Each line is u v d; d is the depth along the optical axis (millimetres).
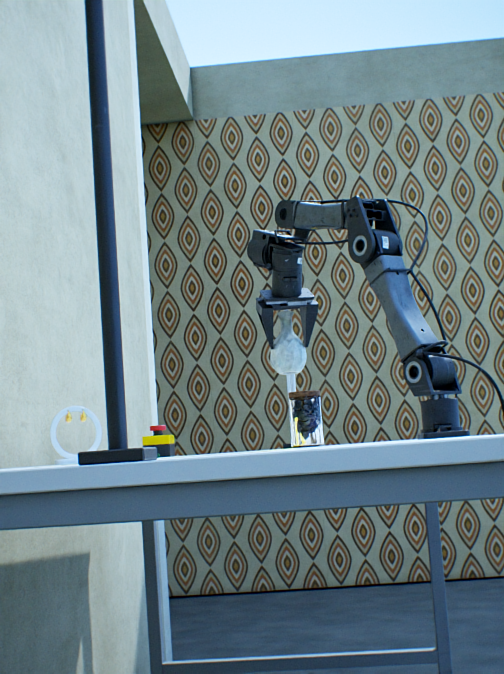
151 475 875
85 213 2669
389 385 5237
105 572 2575
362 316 5285
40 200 2233
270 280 5342
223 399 5296
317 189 5373
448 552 5127
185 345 5341
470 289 5256
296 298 2069
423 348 1740
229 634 4084
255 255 2116
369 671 3247
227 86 5470
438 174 5332
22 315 2030
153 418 3469
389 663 2477
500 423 5173
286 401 5269
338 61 5437
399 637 3771
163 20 4538
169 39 4699
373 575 5143
